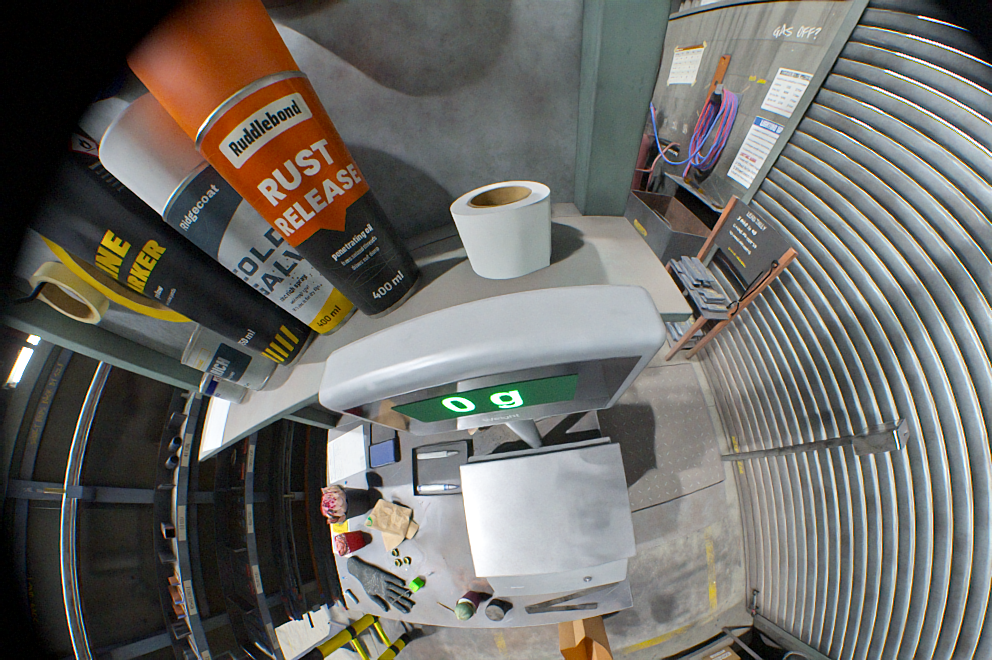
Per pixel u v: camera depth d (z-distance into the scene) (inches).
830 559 19.16
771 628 28.34
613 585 15.62
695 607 41.72
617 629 41.18
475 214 3.12
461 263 5.27
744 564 44.08
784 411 33.30
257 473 26.52
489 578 13.14
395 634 38.04
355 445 18.67
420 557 16.11
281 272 2.16
